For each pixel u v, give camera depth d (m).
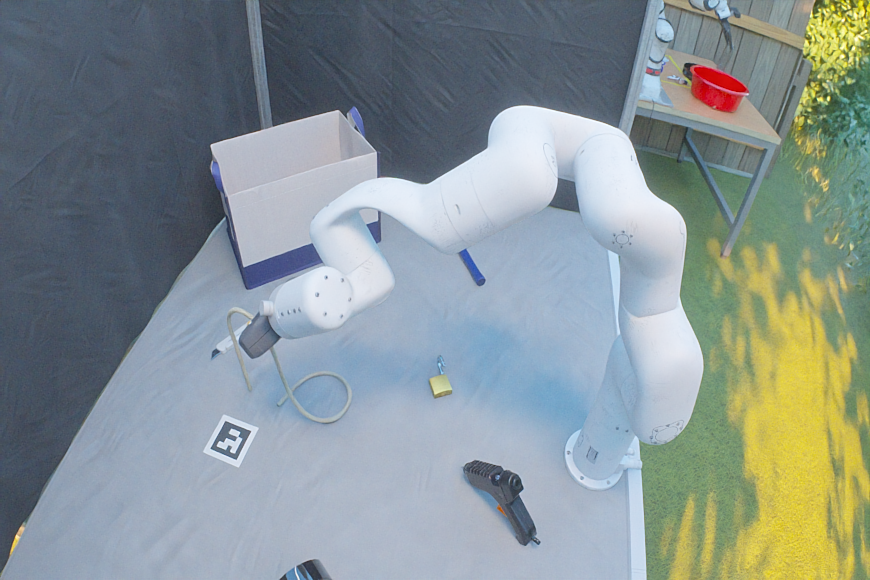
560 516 0.828
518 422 0.962
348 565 0.749
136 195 0.963
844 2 3.872
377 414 0.956
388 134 1.457
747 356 2.369
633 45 1.140
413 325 1.124
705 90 2.464
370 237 0.643
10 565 0.638
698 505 1.790
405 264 1.266
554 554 0.779
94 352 0.892
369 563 0.755
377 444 0.911
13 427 0.677
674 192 3.480
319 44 1.304
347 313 0.604
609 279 1.278
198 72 1.095
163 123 1.006
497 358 1.072
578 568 0.762
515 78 1.266
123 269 0.954
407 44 1.261
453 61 1.274
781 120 3.524
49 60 0.639
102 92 0.792
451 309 1.166
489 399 0.997
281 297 0.629
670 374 0.556
